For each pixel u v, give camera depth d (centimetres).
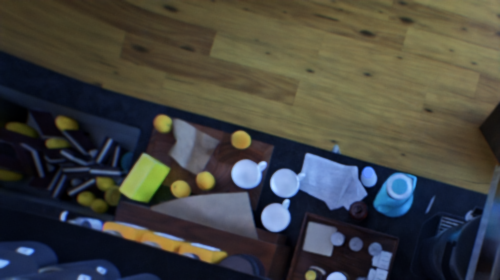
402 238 137.9
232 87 229.7
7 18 231.2
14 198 138.7
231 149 139.4
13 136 154.5
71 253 67.2
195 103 229.2
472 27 231.6
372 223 138.2
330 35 231.3
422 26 231.6
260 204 138.6
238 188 138.7
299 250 136.5
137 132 152.3
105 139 156.9
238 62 230.5
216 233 116.7
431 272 117.6
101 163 157.7
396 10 232.1
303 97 229.4
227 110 229.0
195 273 67.0
